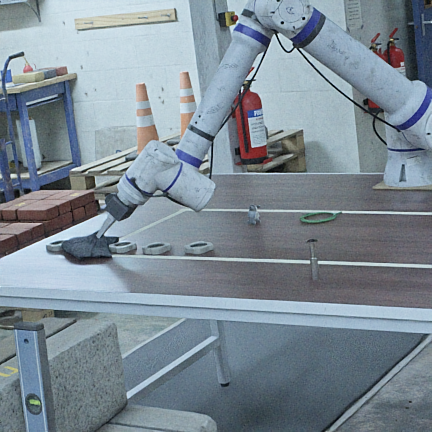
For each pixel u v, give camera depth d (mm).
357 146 7319
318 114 7356
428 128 3325
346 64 3201
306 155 7501
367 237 3064
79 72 8052
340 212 3346
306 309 2584
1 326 5343
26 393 2150
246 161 5997
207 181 3168
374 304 2517
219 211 3529
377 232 3104
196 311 2728
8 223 6012
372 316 2519
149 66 7779
